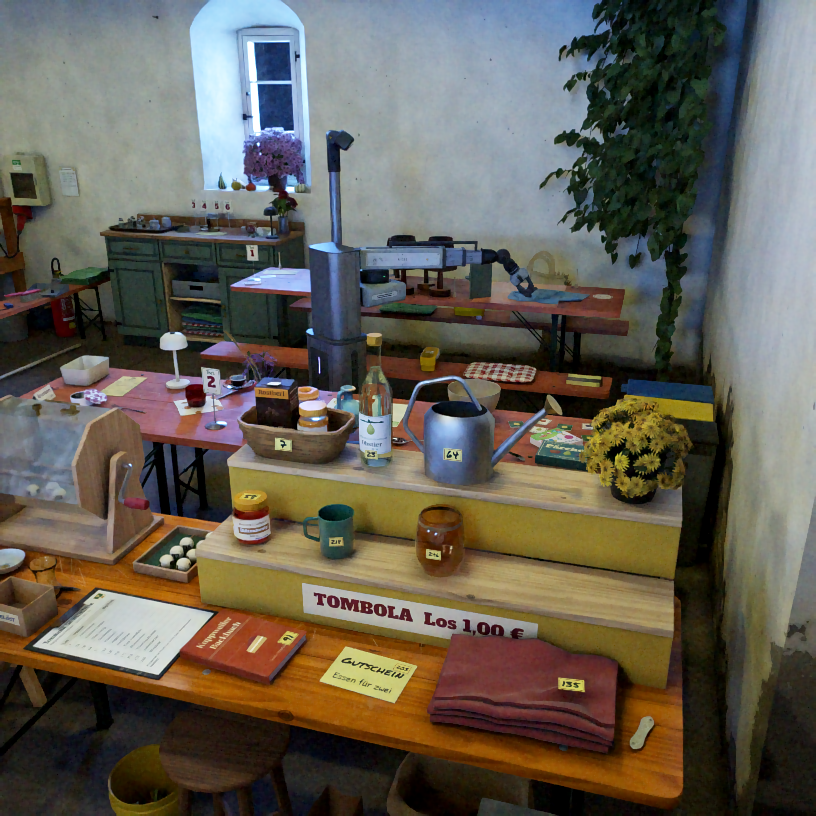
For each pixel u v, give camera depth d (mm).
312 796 2291
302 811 2244
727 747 2327
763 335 2511
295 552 1765
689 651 2873
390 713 1510
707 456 3164
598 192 4855
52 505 1992
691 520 3287
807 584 1750
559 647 1604
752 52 3972
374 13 5309
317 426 1843
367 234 5862
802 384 1826
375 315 5288
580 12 4967
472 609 1630
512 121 5302
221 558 1764
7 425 2083
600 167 5142
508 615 1611
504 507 1720
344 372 3805
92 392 2979
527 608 1587
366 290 3788
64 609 1812
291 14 5568
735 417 3010
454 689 1498
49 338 6420
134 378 3227
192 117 5931
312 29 5461
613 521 1660
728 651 2508
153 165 6148
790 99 2488
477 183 5509
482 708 1439
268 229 5852
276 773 2002
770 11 3397
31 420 1953
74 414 1972
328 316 3758
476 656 1580
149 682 1590
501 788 1992
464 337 5933
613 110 4295
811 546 1717
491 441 1747
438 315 5221
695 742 2478
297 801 2275
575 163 4805
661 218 4165
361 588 1691
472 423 1710
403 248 3873
